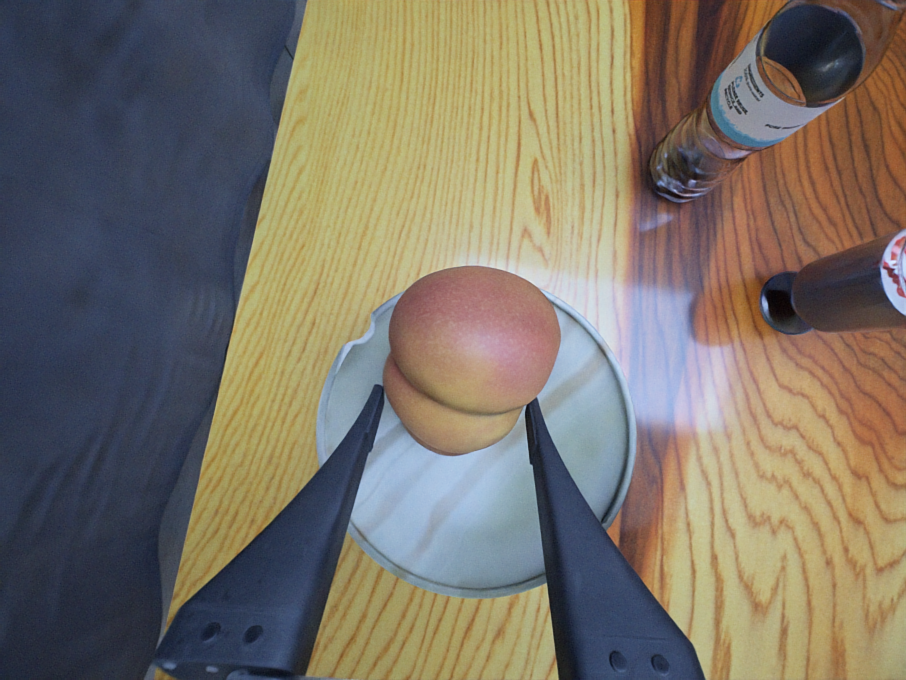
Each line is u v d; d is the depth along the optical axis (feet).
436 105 1.212
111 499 0.947
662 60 1.193
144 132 0.845
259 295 1.194
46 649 0.844
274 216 1.209
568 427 1.065
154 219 0.905
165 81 0.841
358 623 1.117
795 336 1.122
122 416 0.887
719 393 1.120
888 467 1.088
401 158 1.205
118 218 0.816
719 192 1.159
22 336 0.660
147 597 1.097
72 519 0.860
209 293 1.082
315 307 1.184
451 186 1.193
